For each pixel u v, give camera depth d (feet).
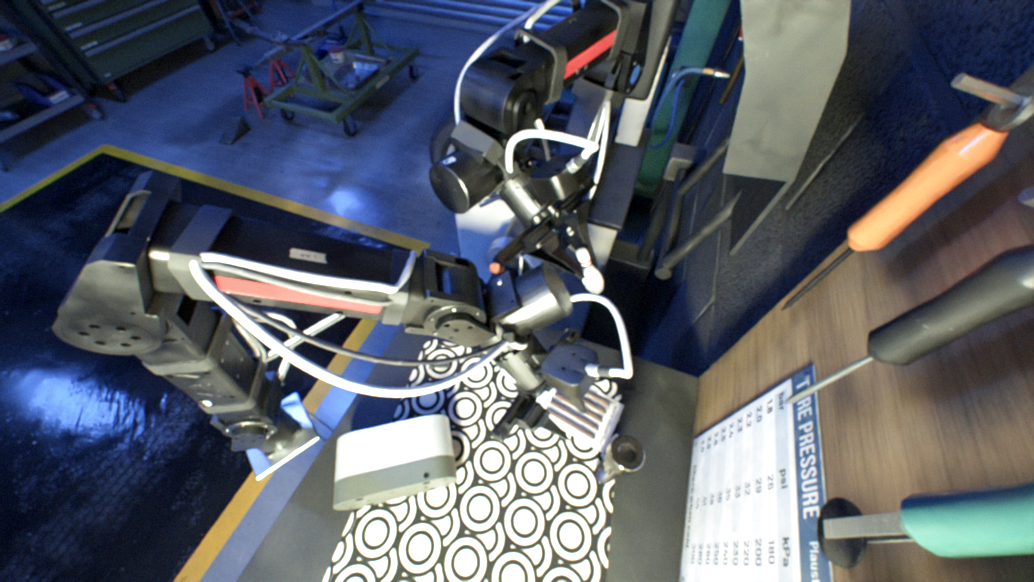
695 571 1.442
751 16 0.957
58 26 8.137
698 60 5.167
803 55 0.977
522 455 1.856
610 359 2.167
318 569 1.606
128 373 5.288
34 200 7.416
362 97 8.511
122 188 7.616
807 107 1.059
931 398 0.756
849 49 1.736
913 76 1.239
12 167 8.034
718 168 3.604
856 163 1.400
